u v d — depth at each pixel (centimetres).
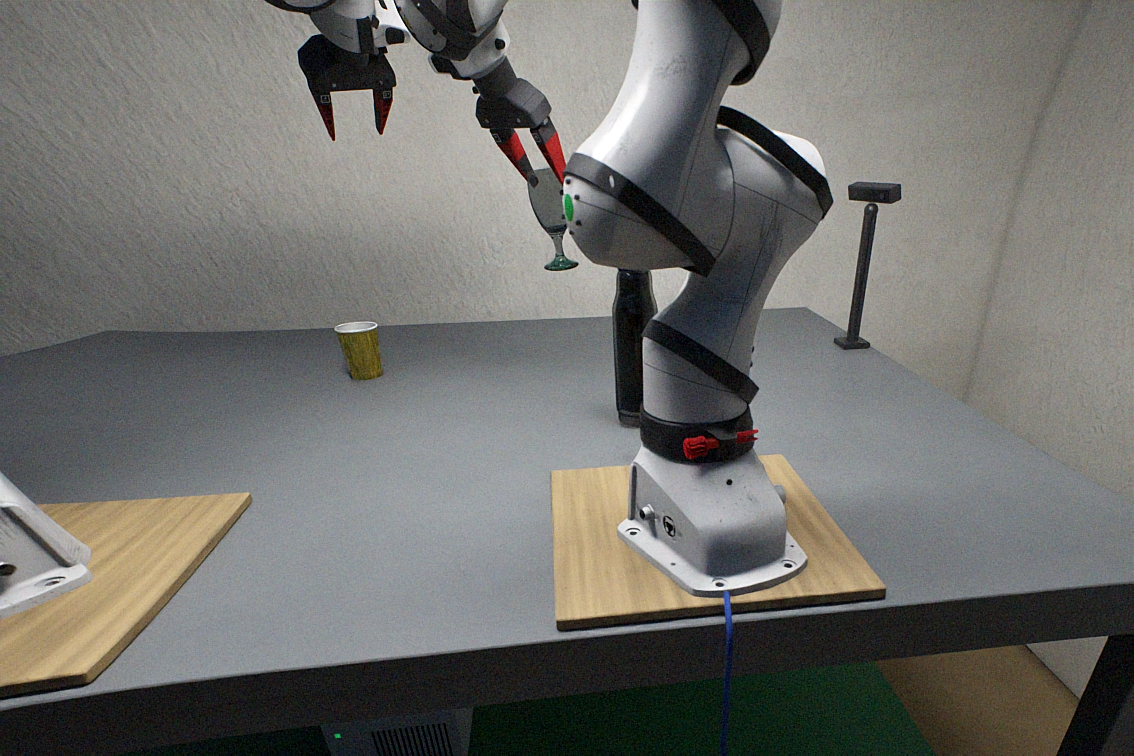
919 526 77.0
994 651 191.7
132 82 147.9
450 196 162.9
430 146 157.2
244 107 150.1
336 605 65.1
